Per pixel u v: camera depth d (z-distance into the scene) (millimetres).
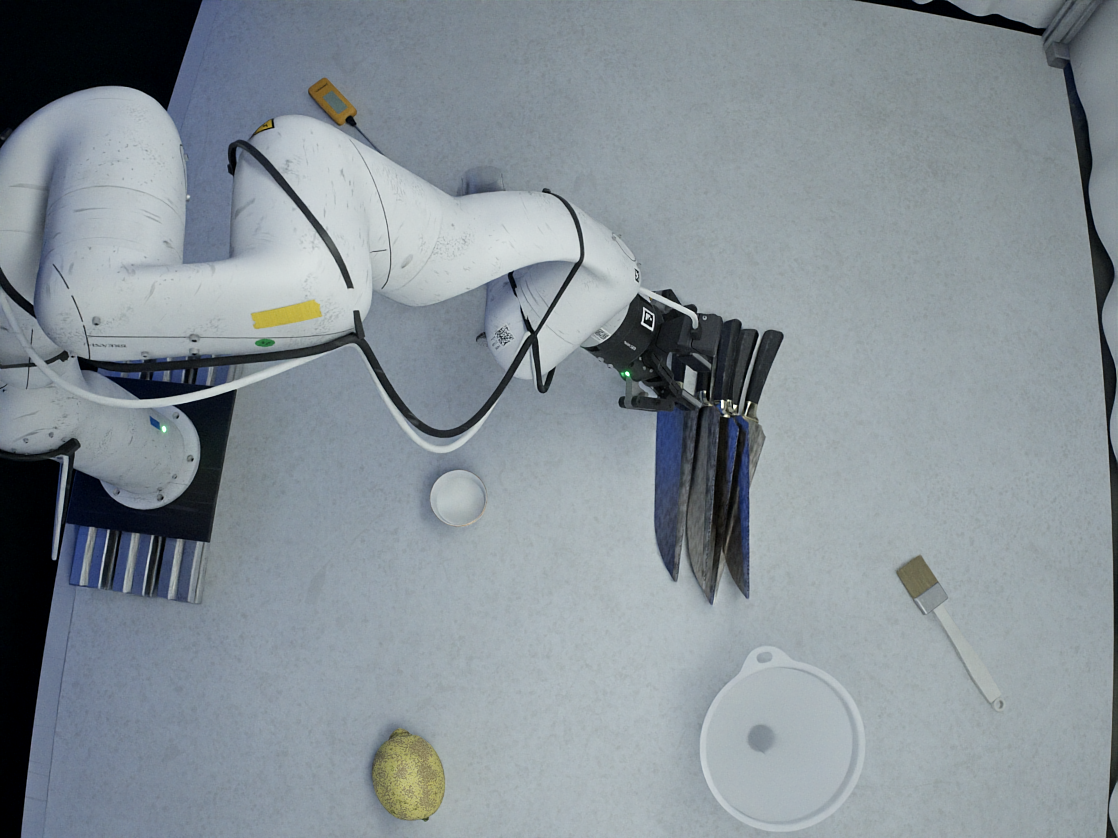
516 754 948
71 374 715
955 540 1016
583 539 1010
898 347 1077
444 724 955
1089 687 971
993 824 930
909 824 931
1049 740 955
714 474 986
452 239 594
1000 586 1002
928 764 949
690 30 1192
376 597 989
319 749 944
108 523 957
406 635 979
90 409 737
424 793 874
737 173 1134
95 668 959
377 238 551
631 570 1002
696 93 1165
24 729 1763
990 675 965
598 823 930
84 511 960
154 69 2250
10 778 1734
